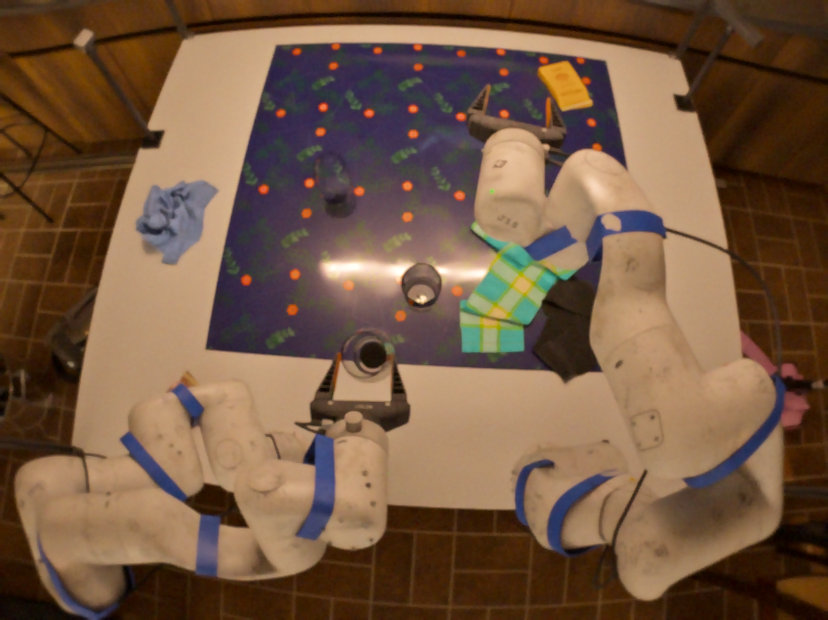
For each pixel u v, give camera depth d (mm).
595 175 461
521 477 649
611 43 1390
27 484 486
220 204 1161
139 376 1025
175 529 462
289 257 1111
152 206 1134
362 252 1112
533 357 1030
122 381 1021
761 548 1487
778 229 1925
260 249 1119
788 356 1732
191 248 1124
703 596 1444
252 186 1174
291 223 1139
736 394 359
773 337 1762
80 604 413
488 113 1234
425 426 988
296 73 1293
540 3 1283
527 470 648
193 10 1334
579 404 996
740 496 378
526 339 1042
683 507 388
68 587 411
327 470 475
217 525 511
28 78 1552
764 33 1206
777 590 1069
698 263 1094
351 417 531
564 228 509
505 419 990
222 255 1116
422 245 1115
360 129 1222
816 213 1954
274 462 477
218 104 1266
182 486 631
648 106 1249
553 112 679
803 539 1297
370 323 1059
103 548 419
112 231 1961
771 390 356
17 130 2008
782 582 1069
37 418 1596
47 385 1699
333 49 1320
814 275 1849
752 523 364
